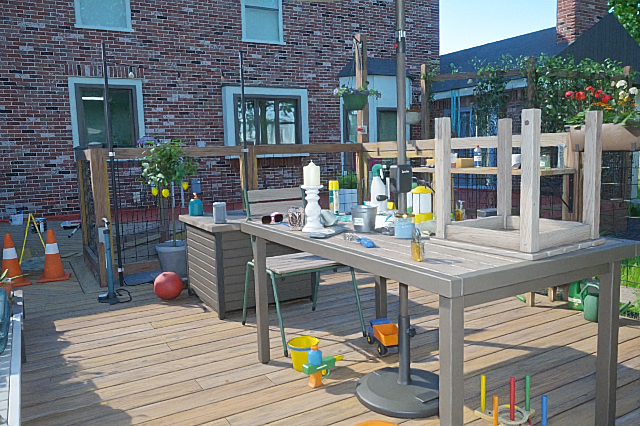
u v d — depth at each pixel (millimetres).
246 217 3705
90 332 3238
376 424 1994
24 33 9195
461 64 14343
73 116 9737
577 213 3459
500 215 2052
